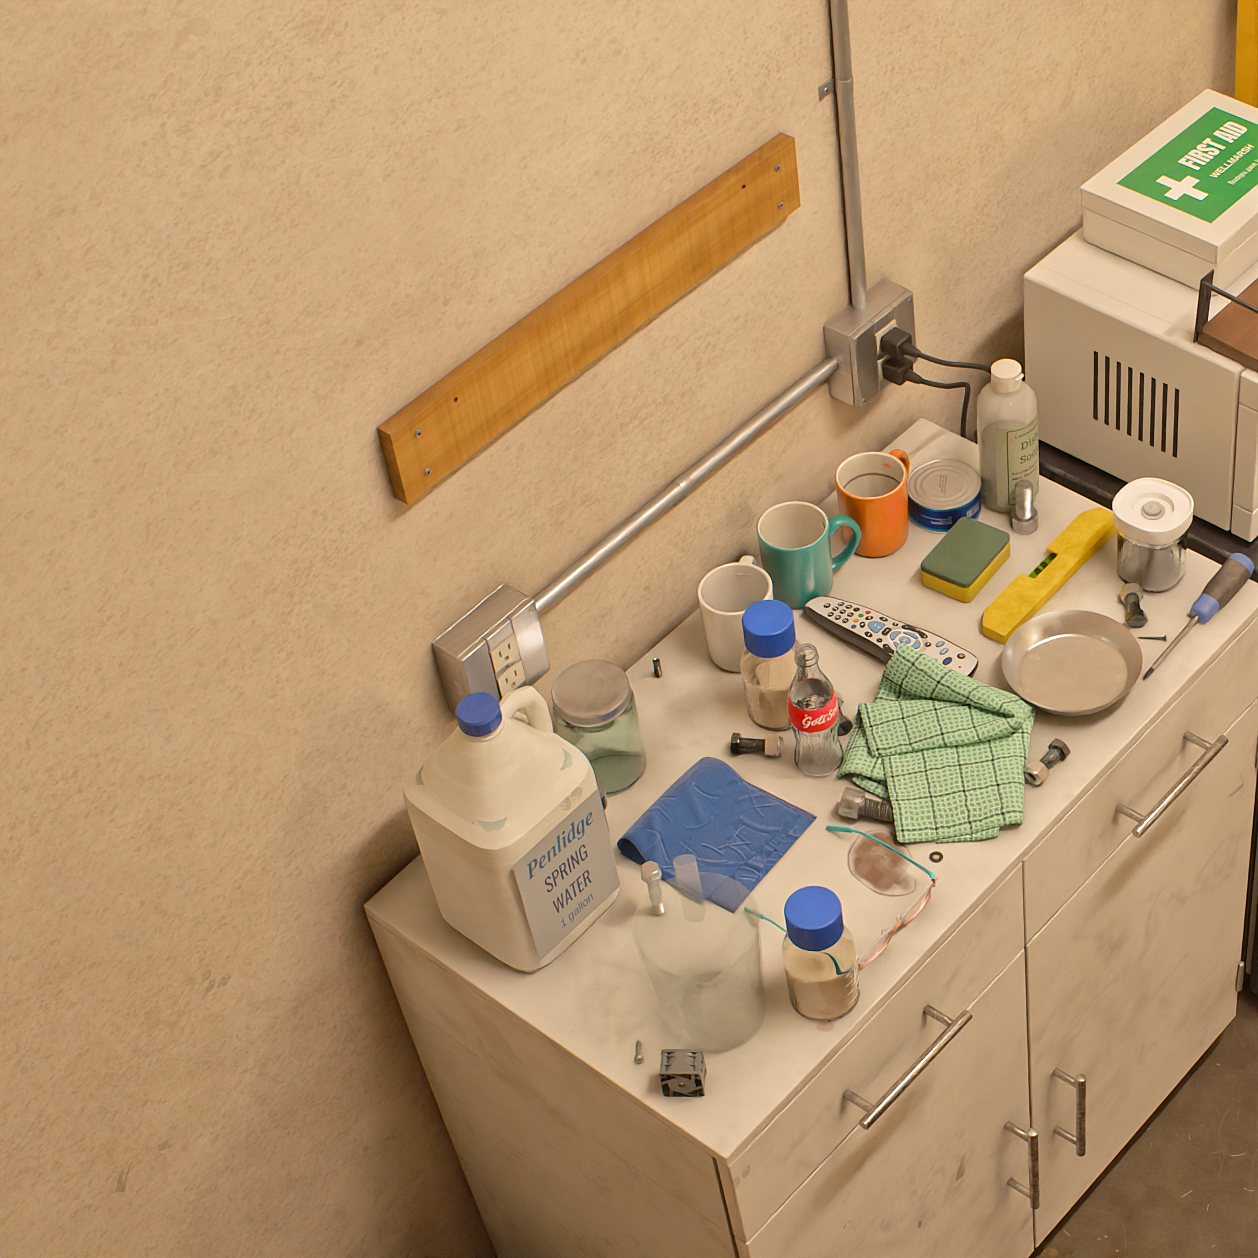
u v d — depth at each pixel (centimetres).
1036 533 280.5
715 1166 229.8
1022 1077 280.5
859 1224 260.6
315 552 216.5
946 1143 270.6
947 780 253.5
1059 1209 313.9
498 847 224.8
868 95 254.7
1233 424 273.4
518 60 207.8
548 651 254.6
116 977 218.6
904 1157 262.3
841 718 258.9
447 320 216.9
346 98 192.5
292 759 227.1
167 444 194.2
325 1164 261.9
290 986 242.6
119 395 186.9
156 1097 231.4
